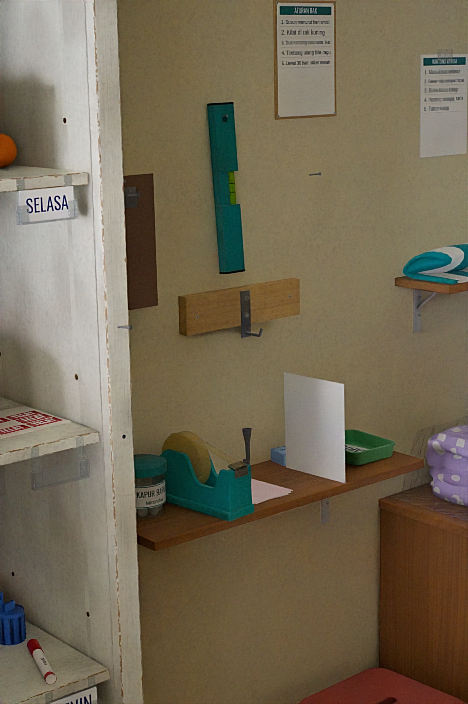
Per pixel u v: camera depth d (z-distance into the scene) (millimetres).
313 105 2540
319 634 2790
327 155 2590
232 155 2399
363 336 2735
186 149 2364
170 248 2375
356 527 2812
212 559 2558
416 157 2756
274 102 2480
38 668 1978
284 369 2604
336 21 2551
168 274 2381
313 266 2612
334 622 2814
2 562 2189
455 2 2761
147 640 2483
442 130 2792
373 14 2612
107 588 1949
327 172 2597
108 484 1902
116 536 1912
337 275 2659
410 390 2857
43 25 1848
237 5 2388
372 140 2664
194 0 2324
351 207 2655
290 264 2571
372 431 2798
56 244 1909
